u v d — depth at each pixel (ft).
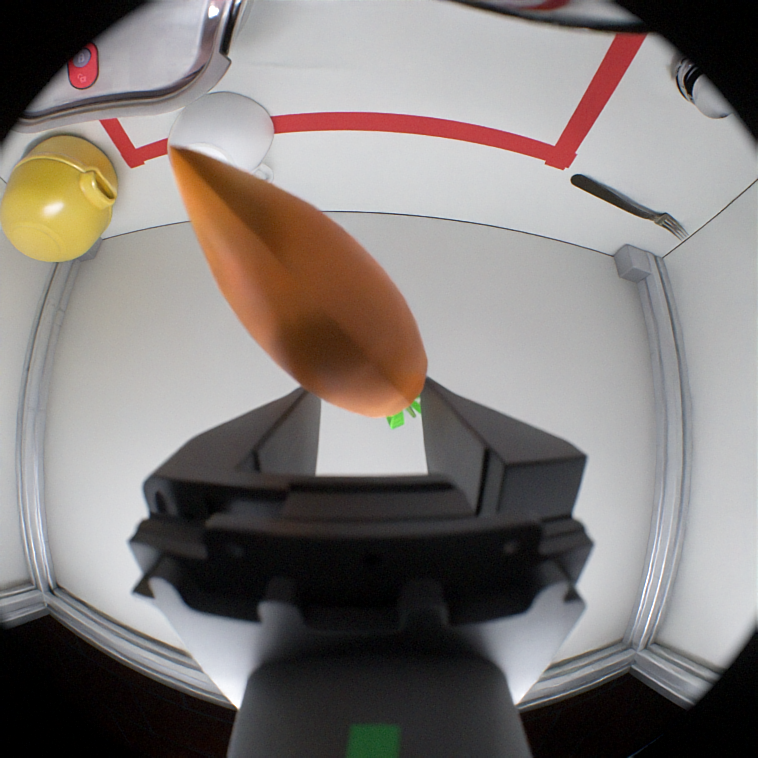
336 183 1.003
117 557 0.881
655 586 0.815
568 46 0.352
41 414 0.930
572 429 1.037
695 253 0.845
